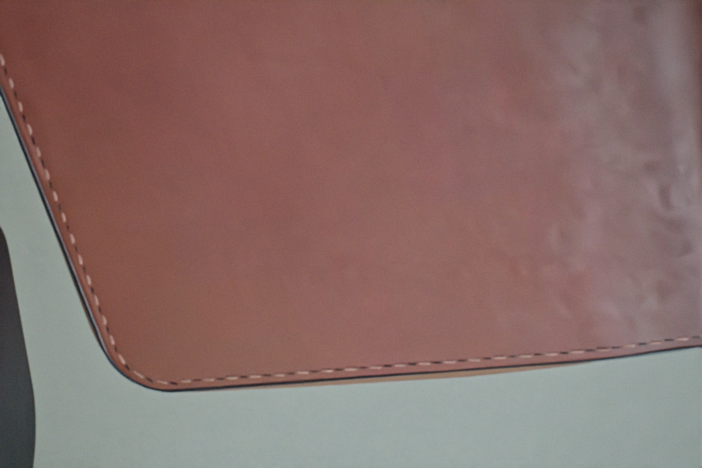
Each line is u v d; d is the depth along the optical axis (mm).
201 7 236
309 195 251
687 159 239
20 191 287
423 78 237
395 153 245
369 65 237
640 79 233
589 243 248
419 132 242
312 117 244
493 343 261
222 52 240
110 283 267
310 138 246
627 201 244
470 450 302
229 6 236
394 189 248
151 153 252
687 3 227
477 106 238
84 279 267
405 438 303
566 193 244
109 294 268
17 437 137
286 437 308
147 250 262
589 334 257
